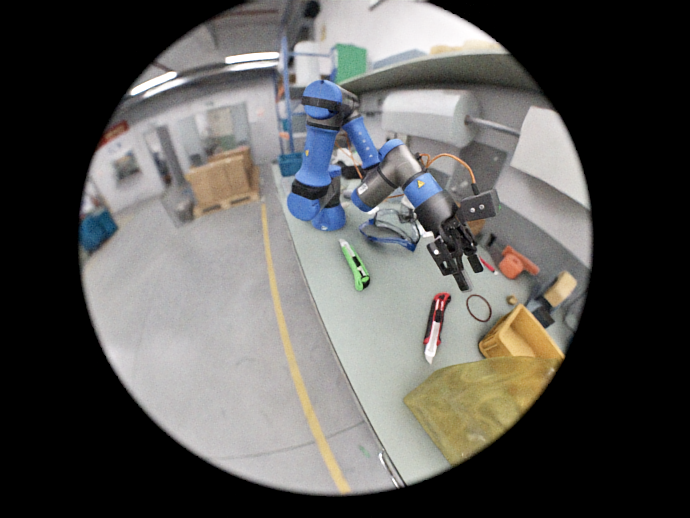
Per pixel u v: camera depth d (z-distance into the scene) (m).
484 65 0.218
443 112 0.401
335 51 0.690
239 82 3.059
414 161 0.249
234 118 3.607
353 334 0.302
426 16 0.316
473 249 0.241
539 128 0.176
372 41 0.674
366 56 0.742
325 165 0.341
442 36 0.341
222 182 2.200
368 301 0.360
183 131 3.050
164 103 2.367
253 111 3.792
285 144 4.878
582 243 0.200
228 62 2.016
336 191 0.489
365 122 1.154
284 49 0.724
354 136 0.348
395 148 0.260
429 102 0.432
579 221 0.204
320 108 0.235
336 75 0.802
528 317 0.209
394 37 0.536
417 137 0.781
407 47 0.520
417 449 0.125
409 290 0.377
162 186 3.704
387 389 0.215
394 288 0.385
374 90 0.909
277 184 0.933
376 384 0.224
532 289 0.322
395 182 0.287
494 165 0.462
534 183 0.334
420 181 0.242
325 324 0.319
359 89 0.901
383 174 0.287
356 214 0.648
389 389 0.214
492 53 0.151
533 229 0.376
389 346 0.278
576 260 0.223
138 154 2.711
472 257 0.246
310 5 0.770
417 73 0.450
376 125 1.054
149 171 3.201
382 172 0.287
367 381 0.229
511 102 0.291
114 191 2.710
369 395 0.209
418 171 0.245
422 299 0.355
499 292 0.339
